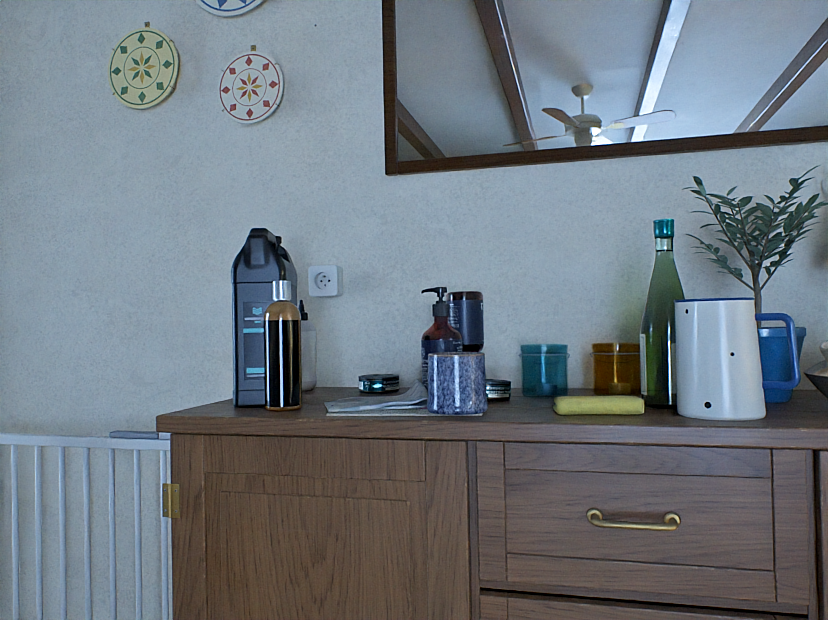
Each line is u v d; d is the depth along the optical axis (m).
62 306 1.668
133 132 1.621
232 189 1.550
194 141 1.577
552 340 1.360
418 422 0.940
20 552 1.693
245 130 1.543
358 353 1.467
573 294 1.350
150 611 1.594
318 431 0.978
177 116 1.590
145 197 1.610
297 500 1.004
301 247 1.504
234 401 1.125
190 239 1.577
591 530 0.898
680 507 0.870
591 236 1.342
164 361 1.592
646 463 0.875
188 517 1.048
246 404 1.122
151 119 1.608
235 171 1.549
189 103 1.582
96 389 1.640
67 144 1.670
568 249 1.354
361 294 1.466
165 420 1.044
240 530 1.028
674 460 0.867
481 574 0.929
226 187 1.554
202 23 1.575
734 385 0.882
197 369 1.569
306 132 1.504
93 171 1.649
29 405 1.691
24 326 1.698
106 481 1.630
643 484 0.882
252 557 1.022
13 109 1.714
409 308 1.438
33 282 1.692
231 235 1.550
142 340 1.608
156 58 1.578
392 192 1.451
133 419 1.612
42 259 1.685
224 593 1.034
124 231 1.624
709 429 0.843
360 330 1.466
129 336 1.617
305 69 1.506
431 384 0.979
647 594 0.892
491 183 1.395
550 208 1.364
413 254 1.437
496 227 1.392
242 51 1.547
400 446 0.960
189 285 1.577
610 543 0.892
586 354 1.342
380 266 1.456
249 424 1.007
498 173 1.392
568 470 0.901
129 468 1.613
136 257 1.615
